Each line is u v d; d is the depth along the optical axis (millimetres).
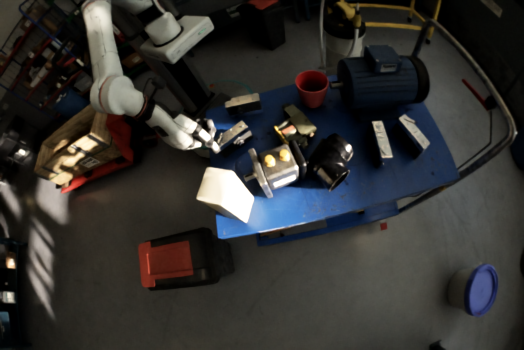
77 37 1904
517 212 469
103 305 1631
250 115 728
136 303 1511
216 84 1541
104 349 1482
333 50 1049
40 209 2647
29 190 3098
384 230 1029
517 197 488
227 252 1268
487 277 449
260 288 1223
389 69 388
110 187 2030
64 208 2314
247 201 581
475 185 764
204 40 2271
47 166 1720
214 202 441
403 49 1249
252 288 1241
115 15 734
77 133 1941
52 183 2673
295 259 1201
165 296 1440
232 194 472
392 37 1323
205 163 1662
